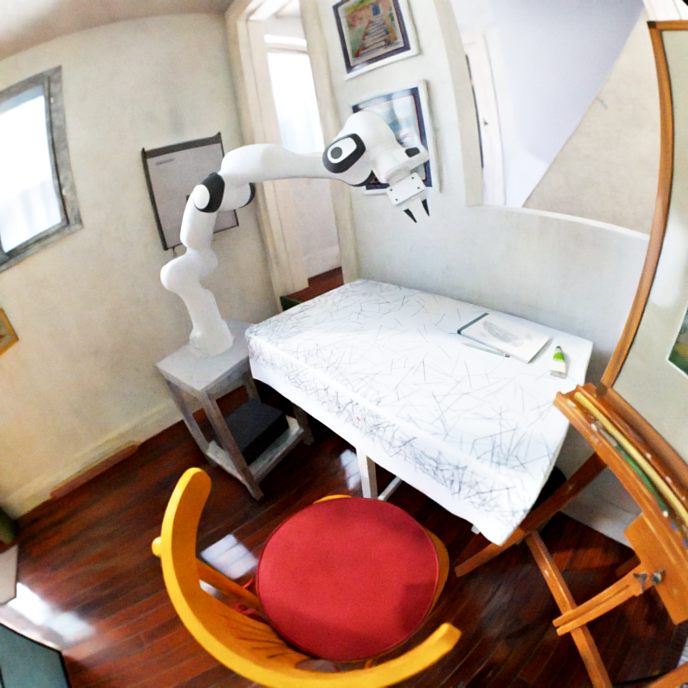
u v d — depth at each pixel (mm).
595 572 632
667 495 197
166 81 1024
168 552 326
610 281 548
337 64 799
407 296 991
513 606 667
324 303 1038
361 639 394
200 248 894
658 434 266
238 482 1361
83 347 1292
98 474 1433
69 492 1291
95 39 583
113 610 727
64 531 1039
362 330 826
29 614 531
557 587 429
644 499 223
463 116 667
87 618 653
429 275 1041
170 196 1279
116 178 1119
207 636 226
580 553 726
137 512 1206
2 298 864
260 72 1187
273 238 1712
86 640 556
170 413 1770
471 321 761
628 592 235
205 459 1512
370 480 823
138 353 1541
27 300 982
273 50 1375
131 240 1312
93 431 1437
